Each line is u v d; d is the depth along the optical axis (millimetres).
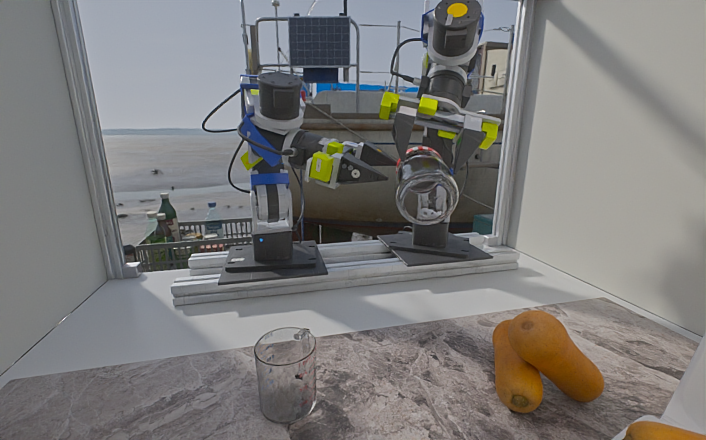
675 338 497
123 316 566
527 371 362
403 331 516
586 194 679
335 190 2510
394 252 741
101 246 687
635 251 592
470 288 666
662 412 365
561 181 736
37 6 539
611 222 632
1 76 458
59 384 408
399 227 2920
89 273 641
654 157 554
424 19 456
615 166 618
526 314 362
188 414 364
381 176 399
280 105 406
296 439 333
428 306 597
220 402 380
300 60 2179
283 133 433
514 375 360
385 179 402
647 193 568
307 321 549
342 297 630
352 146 490
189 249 1254
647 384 406
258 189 629
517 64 805
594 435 337
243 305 602
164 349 478
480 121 432
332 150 425
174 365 441
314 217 2921
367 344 485
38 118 526
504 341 418
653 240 563
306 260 670
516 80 811
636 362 445
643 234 578
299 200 2640
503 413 364
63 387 403
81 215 626
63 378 418
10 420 357
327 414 363
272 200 629
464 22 388
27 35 513
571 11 688
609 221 635
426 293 645
